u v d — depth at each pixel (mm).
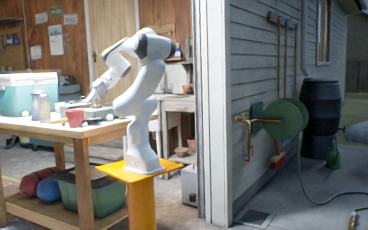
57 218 2124
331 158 3527
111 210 2158
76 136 1745
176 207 2689
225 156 2251
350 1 6957
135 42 1457
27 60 5323
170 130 3939
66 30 4710
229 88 2235
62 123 1874
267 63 3040
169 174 3371
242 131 2584
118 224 2427
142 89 1533
